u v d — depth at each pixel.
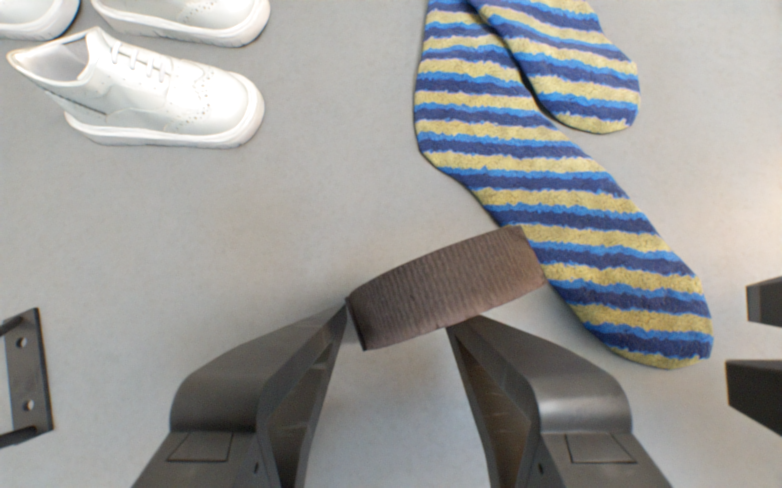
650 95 0.214
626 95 0.206
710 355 0.177
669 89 0.214
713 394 0.172
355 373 0.185
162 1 0.219
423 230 0.202
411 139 0.217
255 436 0.065
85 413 0.189
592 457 0.059
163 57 0.193
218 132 0.210
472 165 0.201
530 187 0.194
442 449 0.174
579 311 0.180
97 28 0.177
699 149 0.204
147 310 0.201
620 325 0.175
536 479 0.066
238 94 0.205
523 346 0.086
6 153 0.233
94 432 0.186
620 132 0.209
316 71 0.234
